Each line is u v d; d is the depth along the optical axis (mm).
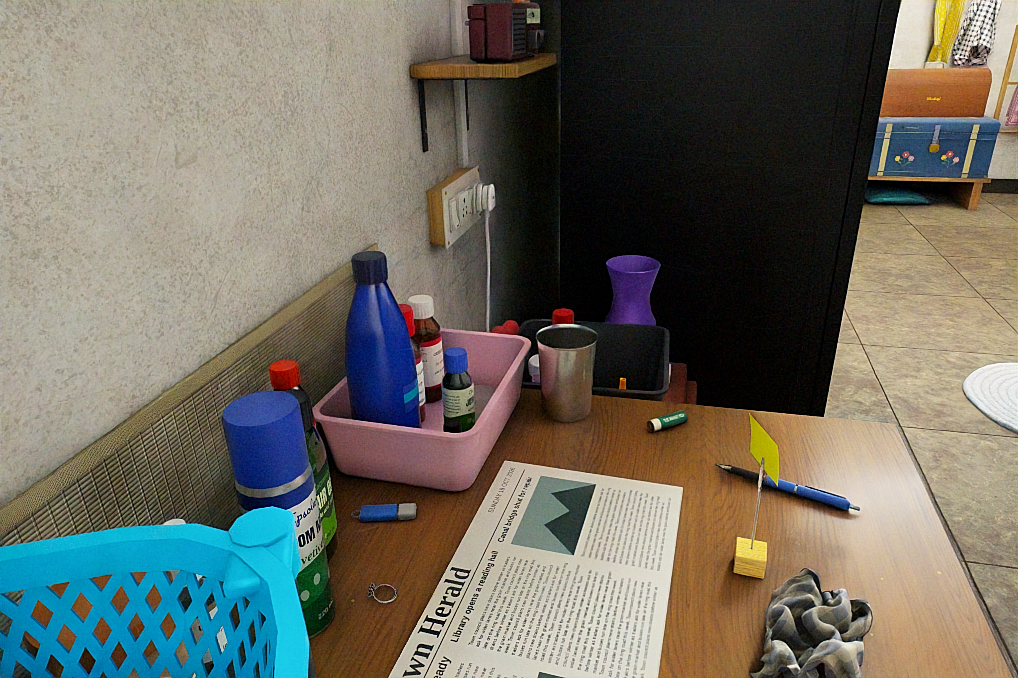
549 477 740
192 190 570
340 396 771
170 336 558
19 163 421
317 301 767
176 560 284
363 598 596
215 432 613
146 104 515
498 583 604
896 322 2918
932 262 3588
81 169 464
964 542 1716
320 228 774
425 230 1088
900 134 4391
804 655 513
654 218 1268
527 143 1715
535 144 1803
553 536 657
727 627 559
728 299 1297
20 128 420
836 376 2502
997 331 2816
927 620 561
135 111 505
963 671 518
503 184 1524
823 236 1213
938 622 559
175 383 568
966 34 4442
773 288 1269
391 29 912
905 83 4363
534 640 548
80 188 465
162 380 553
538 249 1946
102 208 483
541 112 1844
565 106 1225
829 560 625
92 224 476
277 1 663
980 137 4297
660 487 721
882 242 3909
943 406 2300
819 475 738
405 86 970
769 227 1228
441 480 717
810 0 1077
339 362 829
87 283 476
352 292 848
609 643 544
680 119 1190
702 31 1128
